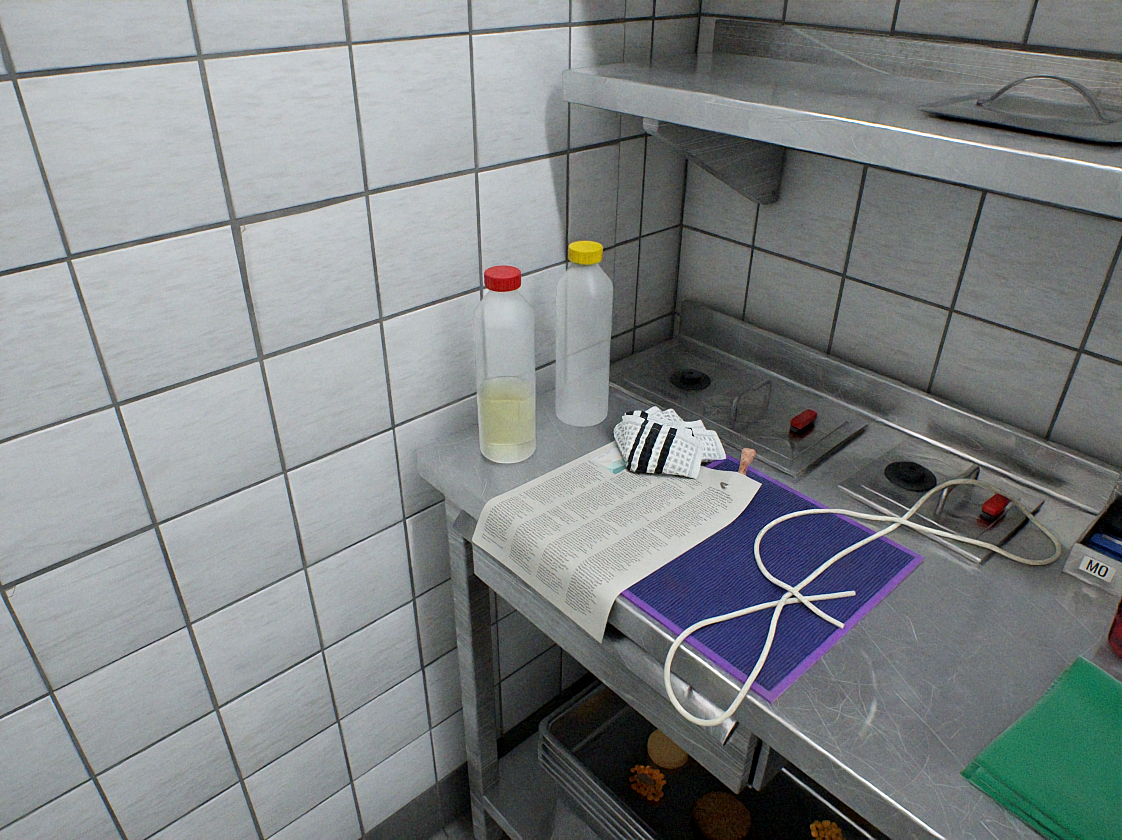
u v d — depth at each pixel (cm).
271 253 83.4
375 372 98.5
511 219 103.6
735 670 71.6
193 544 90.8
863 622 77.1
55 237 69.2
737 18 107.7
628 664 80.9
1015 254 91.7
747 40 105.8
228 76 73.6
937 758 64.2
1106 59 77.9
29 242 68.0
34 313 70.5
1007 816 59.9
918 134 66.1
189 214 76.2
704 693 74.1
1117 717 66.3
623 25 103.2
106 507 82.1
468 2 87.3
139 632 90.5
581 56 100.6
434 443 103.7
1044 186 60.4
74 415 76.3
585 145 107.2
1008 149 61.5
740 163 103.1
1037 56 81.7
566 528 88.9
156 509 86.0
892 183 99.7
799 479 97.3
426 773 140.5
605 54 103.1
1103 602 79.4
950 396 103.8
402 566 115.4
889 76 92.1
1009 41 84.6
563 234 110.9
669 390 113.8
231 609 98.0
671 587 80.7
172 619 92.8
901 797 61.3
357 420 99.6
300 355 90.5
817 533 88.0
